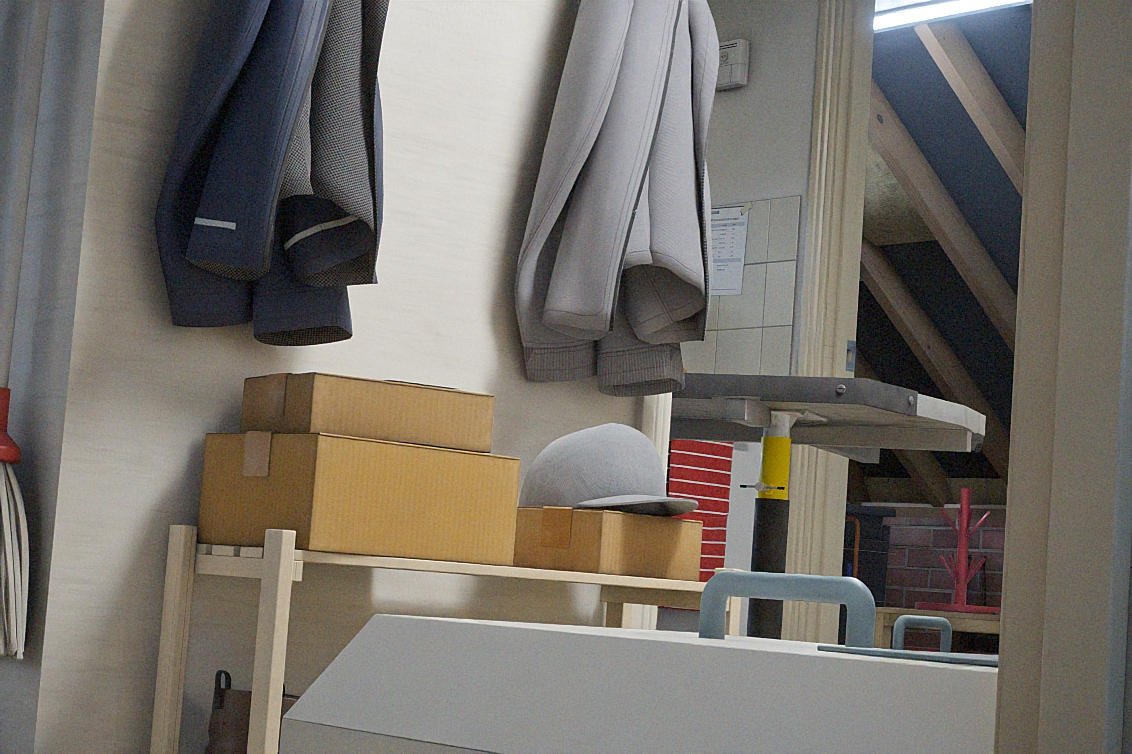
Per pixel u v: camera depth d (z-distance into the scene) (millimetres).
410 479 2483
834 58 4972
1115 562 836
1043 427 883
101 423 2513
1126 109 856
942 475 7870
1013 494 890
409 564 2478
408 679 1266
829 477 4883
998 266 6841
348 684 1299
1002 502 7720
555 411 2953
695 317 3001
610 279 2808
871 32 5034
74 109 2557
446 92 2849
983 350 7202
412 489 2484
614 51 2855
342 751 1257
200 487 2595
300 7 2524
